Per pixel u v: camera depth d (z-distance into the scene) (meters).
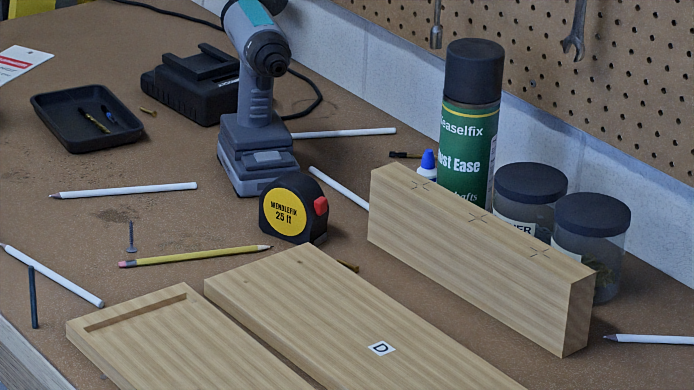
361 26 2.057
